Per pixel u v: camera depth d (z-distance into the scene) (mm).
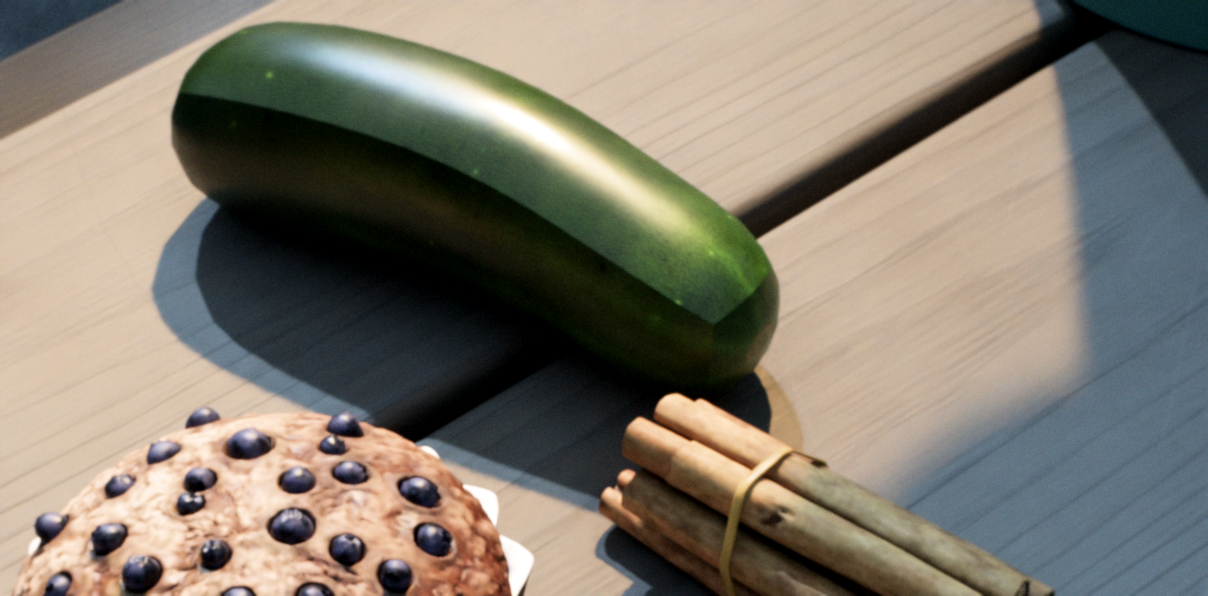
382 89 497
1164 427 484
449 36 586
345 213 507
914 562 431
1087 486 476
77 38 1091
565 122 490
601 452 492
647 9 586
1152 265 515
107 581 408
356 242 517
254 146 510
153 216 551
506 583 418
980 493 477
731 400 499
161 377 517
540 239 482
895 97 557
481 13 590
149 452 427
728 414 469
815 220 532
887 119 554
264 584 400
